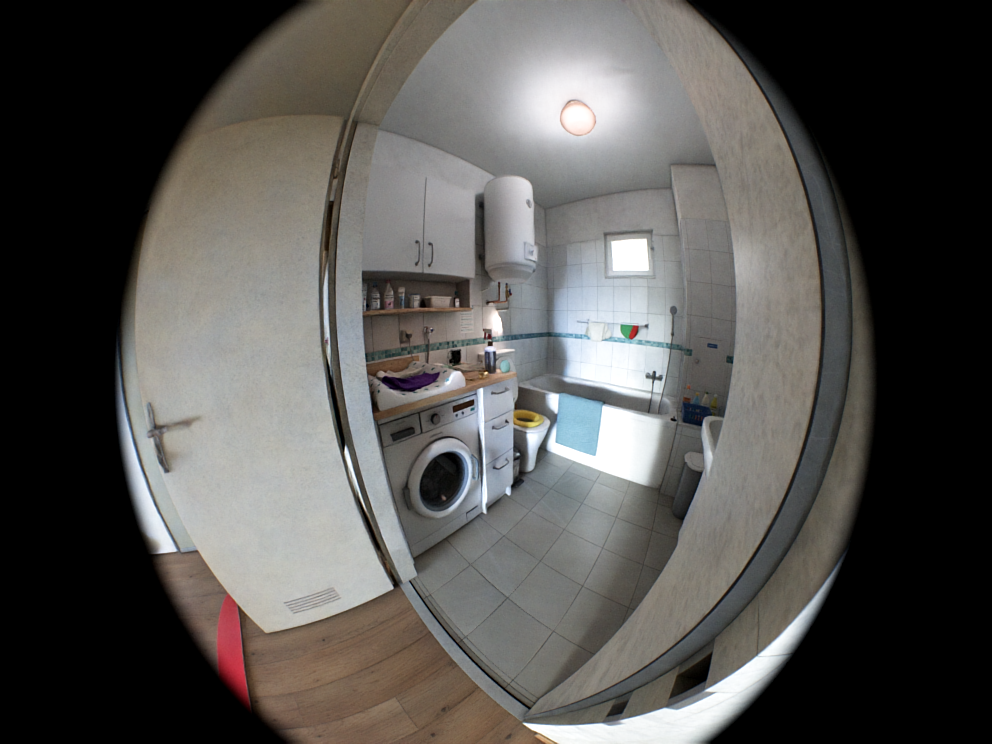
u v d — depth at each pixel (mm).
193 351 193
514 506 1523
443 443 1092
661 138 815
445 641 603
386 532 806
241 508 325
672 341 1747
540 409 2207
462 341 1824
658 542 970
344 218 544
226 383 314
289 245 423
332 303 593
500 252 1567
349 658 379
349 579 649
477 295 1875
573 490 1634
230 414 328
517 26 294
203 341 226
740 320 70
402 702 275
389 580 808
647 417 1442
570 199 2167
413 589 851
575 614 710
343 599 609
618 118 812
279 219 368
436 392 1007
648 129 793
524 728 217
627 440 1593
